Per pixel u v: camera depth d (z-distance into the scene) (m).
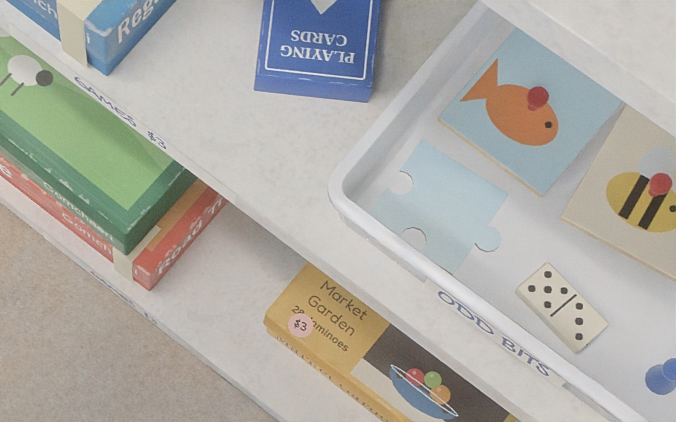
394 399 1.053
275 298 1.121
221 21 0.825
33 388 1.185
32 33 0.825
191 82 0.816
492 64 0.806
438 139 0.801
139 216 1.024
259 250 1.131
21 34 0.827
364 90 0.796
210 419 1.177
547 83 0.803
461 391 1.053
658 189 0.771
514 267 0.782
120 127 1.041
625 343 0.770
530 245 0.785
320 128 0.808
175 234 1.082
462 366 0.775
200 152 0.805
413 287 0.784
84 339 1.195
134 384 1.185
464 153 0.799
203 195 1.089
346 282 0.792
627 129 0.795
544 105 0.788
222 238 1.133
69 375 1.187
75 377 1.187
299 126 0.809
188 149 0.806
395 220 0.787
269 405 1.100
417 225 0.786
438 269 0.744
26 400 1.183
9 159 1.088
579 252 0.783
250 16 0.826
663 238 0.779
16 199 1.144
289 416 1.098
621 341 0.770
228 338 1.113
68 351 1.193
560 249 0.784
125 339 1.194
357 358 1.060
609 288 0.778
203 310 1.119
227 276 1.126
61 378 1.187
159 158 1.034
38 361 1.191
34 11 0.811
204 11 0.827
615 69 0.469
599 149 0.795
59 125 1.042
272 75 0.795
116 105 0.814
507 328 0.736
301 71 0.796
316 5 0.805
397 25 0.823
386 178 0.796
